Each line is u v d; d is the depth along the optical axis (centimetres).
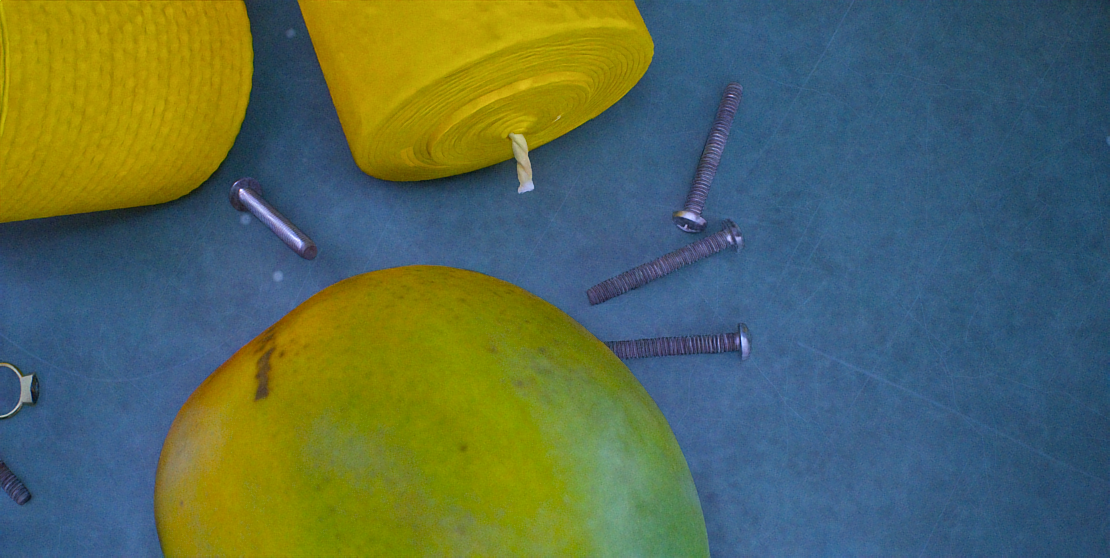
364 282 34.1
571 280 43.4
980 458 42.1
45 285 43.4
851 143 44.3
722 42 45.1
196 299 43.3
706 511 41.8
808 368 42.7
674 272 43.4
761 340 42.9
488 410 31.3
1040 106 44.6
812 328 43.0
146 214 43.9
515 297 34.6
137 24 35.8
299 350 32.4
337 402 31.2
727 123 43.8
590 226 43.7
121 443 42.3
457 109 37.1
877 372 42.7
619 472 32.1
